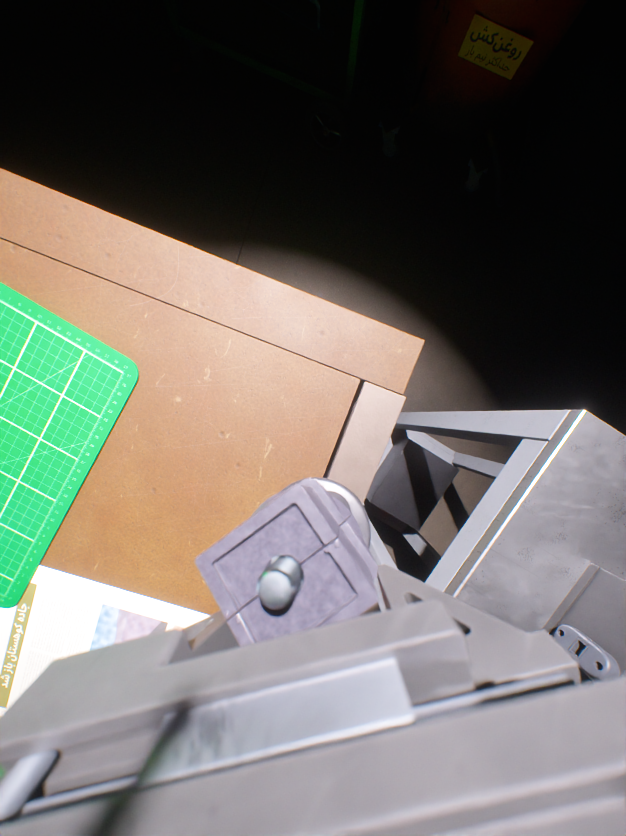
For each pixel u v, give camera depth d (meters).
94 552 0.282
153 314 0.258
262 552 0.077
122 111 0.988
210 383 0.265
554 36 0.655
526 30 0.624
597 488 0.286
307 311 0.259
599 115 1.012
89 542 0.281
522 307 1.082
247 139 1.003
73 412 0.264
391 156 0.999
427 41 0.717
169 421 0.269
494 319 1.085
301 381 0.266
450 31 0.666
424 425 0.615
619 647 0.245
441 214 1.040
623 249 1.064
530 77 0.738
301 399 0.268
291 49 0.828
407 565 1.193
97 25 0.959
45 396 0.262
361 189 1.027
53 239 0.249
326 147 0.985
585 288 1.077
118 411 0.265
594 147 1.023
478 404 1.121
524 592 0.297
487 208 1.040
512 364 1.105
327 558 0.074
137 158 1.005
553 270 1.068
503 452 1.144
